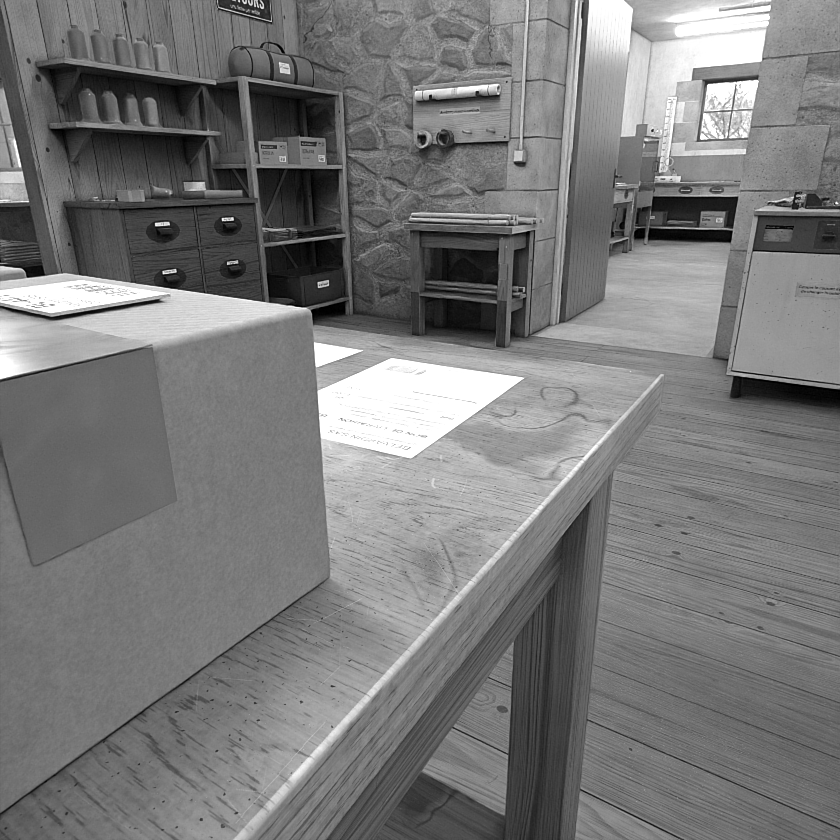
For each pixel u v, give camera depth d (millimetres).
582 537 603
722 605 1645
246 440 244
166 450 215
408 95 4360
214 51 4096
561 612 643
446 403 538
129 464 205
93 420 192
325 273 4808
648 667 1441
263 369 245
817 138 3264
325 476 410
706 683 1393
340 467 422
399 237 4739
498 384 585
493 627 492
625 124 9975
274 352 248
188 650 241
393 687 249
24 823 192
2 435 172
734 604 1649
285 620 277
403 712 260
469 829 860
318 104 4758
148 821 192
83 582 200
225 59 4177
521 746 729
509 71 3961
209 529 238
